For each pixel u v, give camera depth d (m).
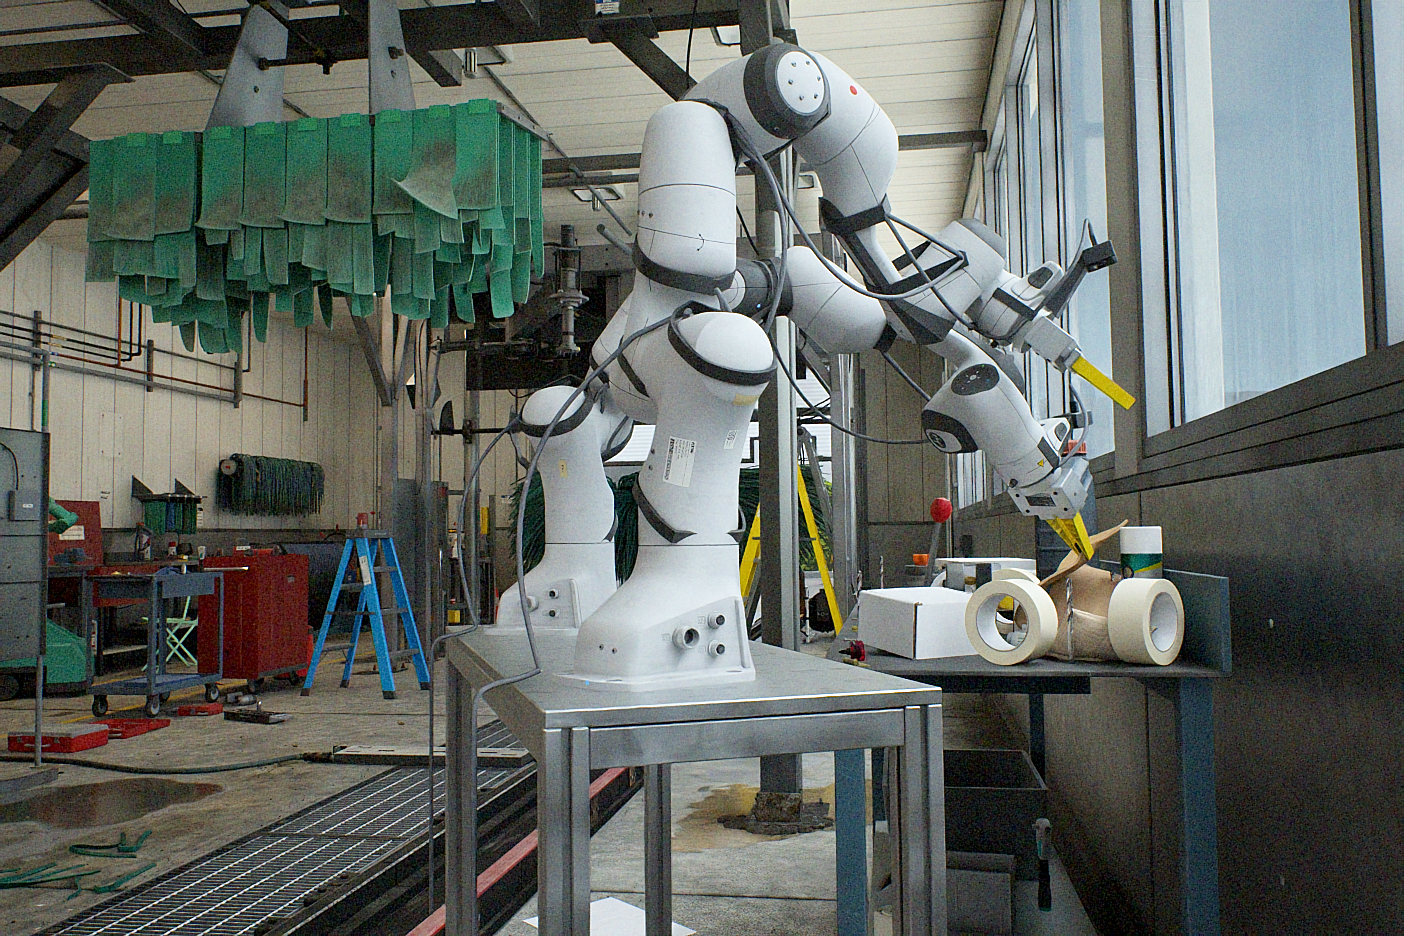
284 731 6.471
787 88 1.242
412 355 14.770
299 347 13.655
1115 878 3.084
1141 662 1.541
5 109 5.358
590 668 1.165
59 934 3.165
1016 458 1.640
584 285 9.902
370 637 12.565
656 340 1.232
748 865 3.743
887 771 2.940
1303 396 1.591
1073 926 2.405
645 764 1.023
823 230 8.058
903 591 1.757
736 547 1.244
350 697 7.828
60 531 8.430
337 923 3.106
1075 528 1.720
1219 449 1.976
